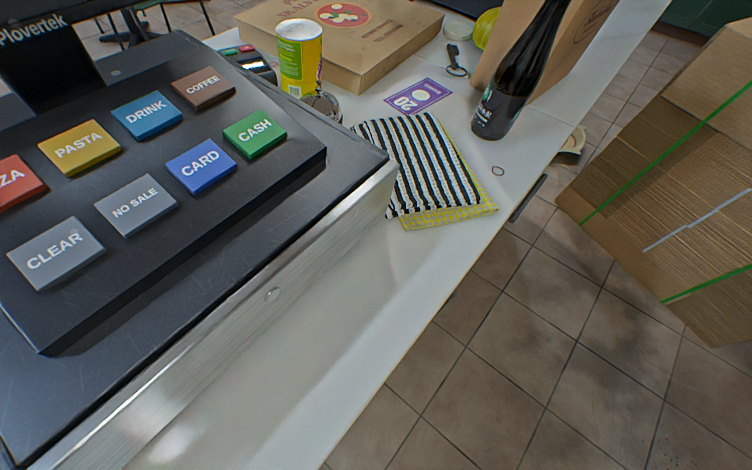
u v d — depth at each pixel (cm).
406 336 35.2
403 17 67.3
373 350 34.2
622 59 70.1
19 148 27.0
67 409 21.0
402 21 66.3
